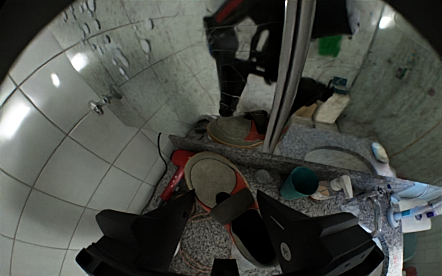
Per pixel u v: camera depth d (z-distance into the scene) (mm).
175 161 419
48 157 116
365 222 217
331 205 290
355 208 256
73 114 162
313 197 294
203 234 314
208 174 115
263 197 94
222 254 272
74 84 147
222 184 109
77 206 176
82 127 188
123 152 310
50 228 95
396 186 188
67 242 126
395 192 209
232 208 90
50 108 110
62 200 141
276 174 397
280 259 59
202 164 120
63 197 144
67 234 133
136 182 369
